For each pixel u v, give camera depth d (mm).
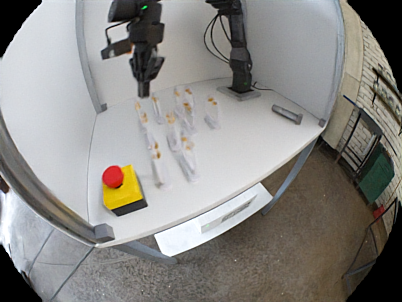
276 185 1241
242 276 698
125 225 222
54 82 184
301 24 286
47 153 151
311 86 429
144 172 312
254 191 786
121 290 585
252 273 702
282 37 423
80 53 343
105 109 567
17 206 789
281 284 559
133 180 231
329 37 207
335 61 252
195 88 652
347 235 595
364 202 728
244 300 535
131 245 281
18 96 63
